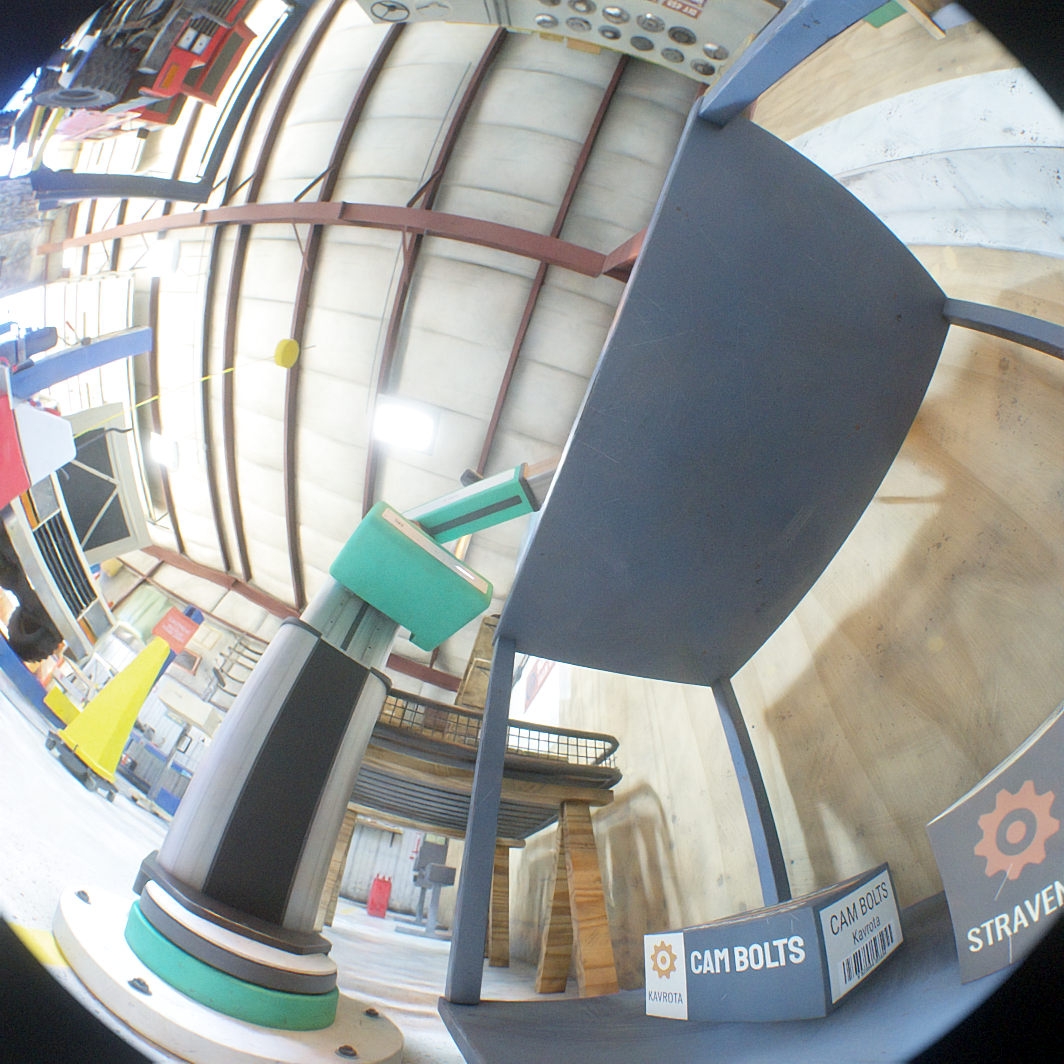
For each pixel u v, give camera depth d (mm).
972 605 274
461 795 1150
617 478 492
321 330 4118
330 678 662
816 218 286
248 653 5629
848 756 396
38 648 1128
